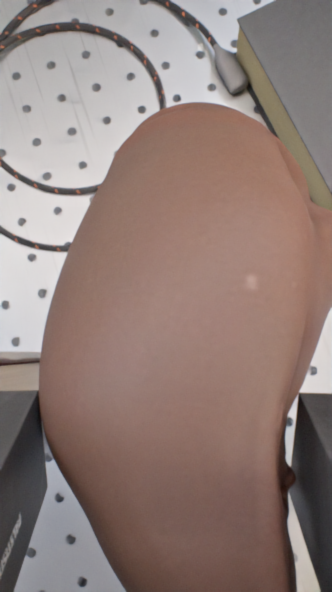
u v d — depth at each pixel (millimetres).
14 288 315
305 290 83
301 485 96
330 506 79
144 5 339
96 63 334
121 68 333
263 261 81
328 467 80
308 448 92
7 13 340
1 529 78
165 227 85
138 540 79
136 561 80
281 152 110
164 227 85
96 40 336
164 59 333
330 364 305
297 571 291
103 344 81
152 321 79
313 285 85
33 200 322
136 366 78
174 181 91
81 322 86
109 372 80
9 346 311
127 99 330
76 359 84
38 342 311
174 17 337
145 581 80
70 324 88
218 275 80
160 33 336
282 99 291
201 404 76
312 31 296
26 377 248
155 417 77
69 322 89
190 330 78
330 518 79
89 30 334
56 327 92
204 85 330
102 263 89
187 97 330
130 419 78
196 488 76
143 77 332
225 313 78
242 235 82
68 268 99
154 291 81
